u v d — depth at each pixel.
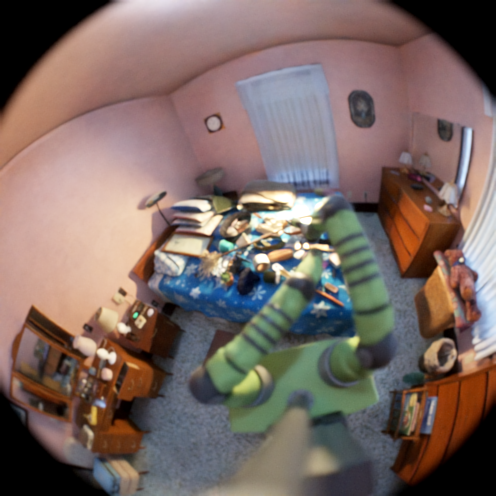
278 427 0.105
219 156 2.267
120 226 1.329
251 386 0.382
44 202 0.538
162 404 1.071
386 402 0.619
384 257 1.590
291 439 0.070
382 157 1.505
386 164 1.544
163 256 1.529
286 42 0.747
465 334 0.390
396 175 1.340
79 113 0.535
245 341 0.370
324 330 1.023
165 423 0.897
